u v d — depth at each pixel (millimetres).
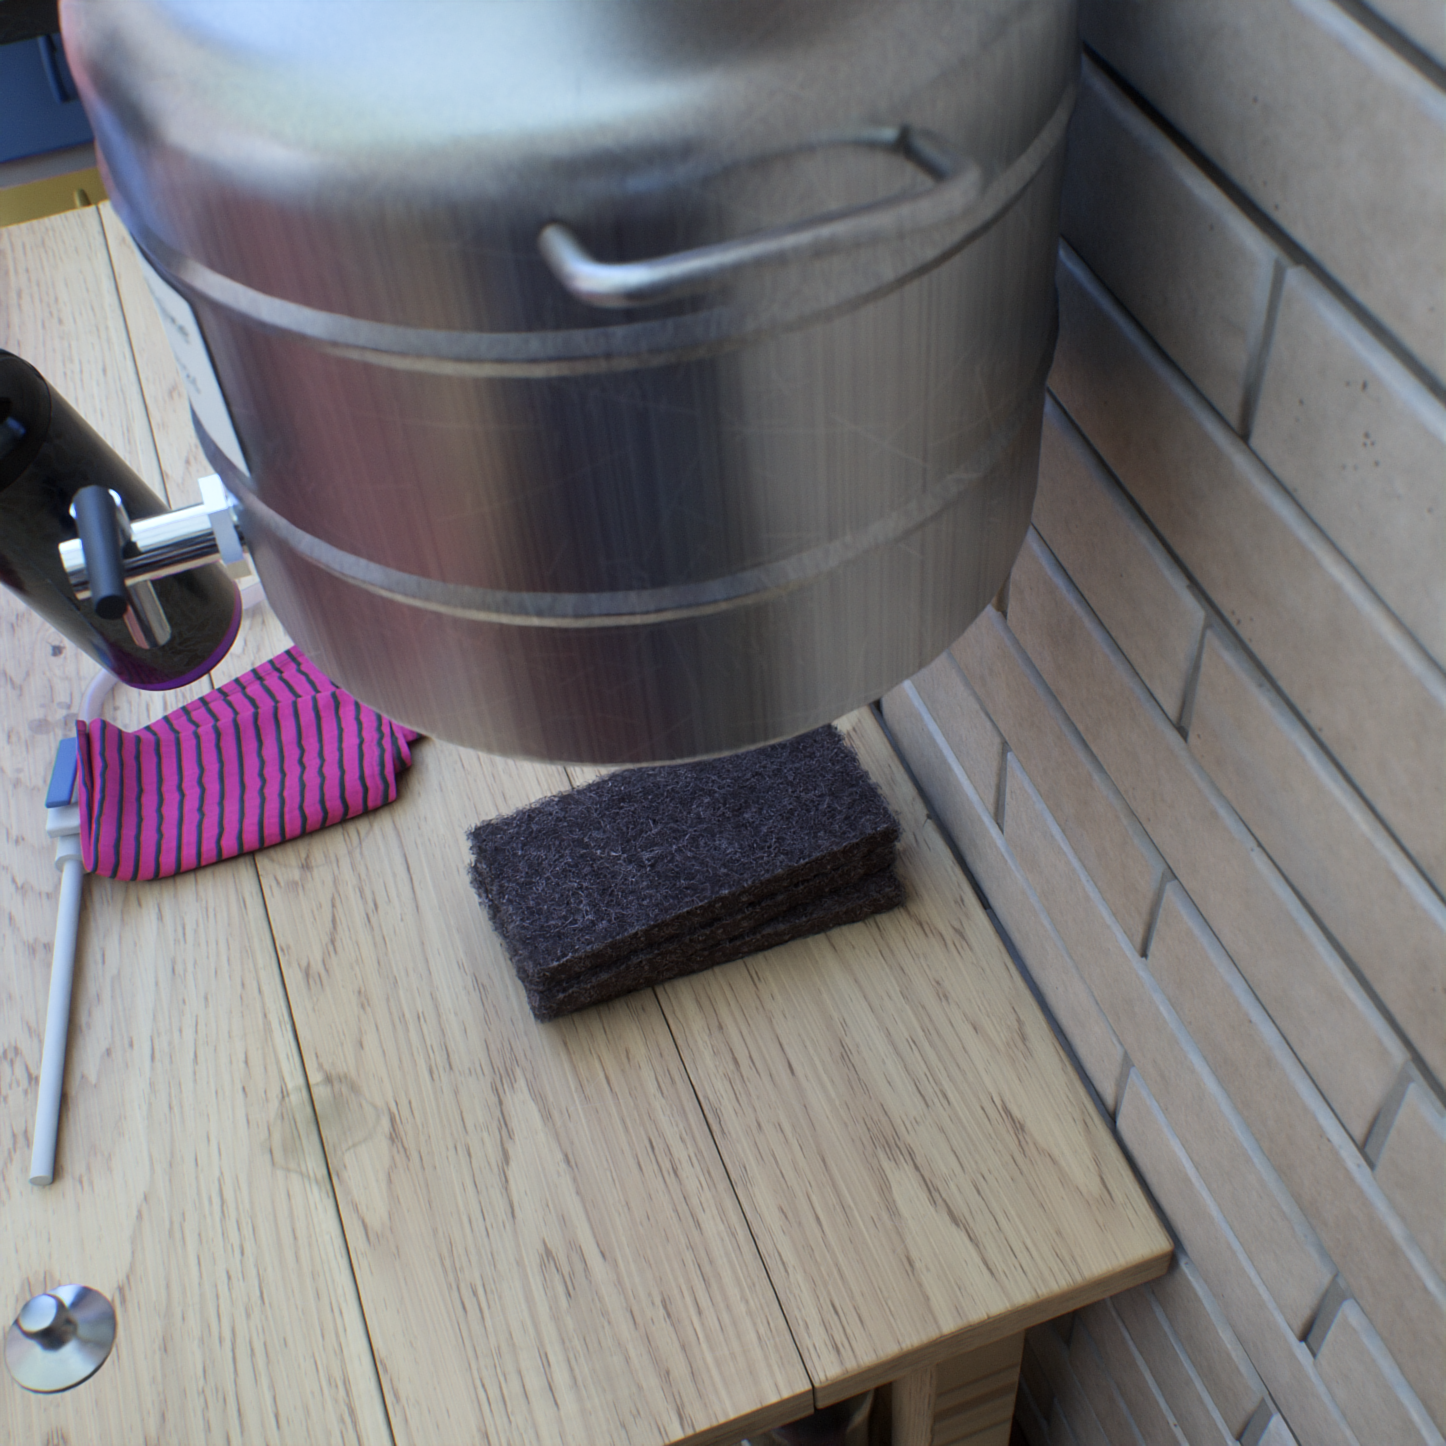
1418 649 453
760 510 437
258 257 395
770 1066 808
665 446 415
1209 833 599
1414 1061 522
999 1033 811
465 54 364
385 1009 840
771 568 452
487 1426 711
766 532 443
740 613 462
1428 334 404
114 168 425
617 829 840
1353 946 527
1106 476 597
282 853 904
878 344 418
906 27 376
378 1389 724
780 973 839
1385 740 473
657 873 822
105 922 883
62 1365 578
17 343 1196
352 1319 743
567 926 805
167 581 785
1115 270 536
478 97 361
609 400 403
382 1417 716
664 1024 825
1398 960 504
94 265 1249
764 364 405
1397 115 390
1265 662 523
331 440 431
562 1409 714
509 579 448
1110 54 500
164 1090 819
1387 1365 595
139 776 923
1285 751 528
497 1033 828
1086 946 747
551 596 450
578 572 444
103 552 495
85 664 998
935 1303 732
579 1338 732
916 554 480
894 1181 768
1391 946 505
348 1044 829
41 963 869
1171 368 530
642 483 423
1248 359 480
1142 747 630
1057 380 601
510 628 462
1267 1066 609
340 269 386
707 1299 739
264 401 437
